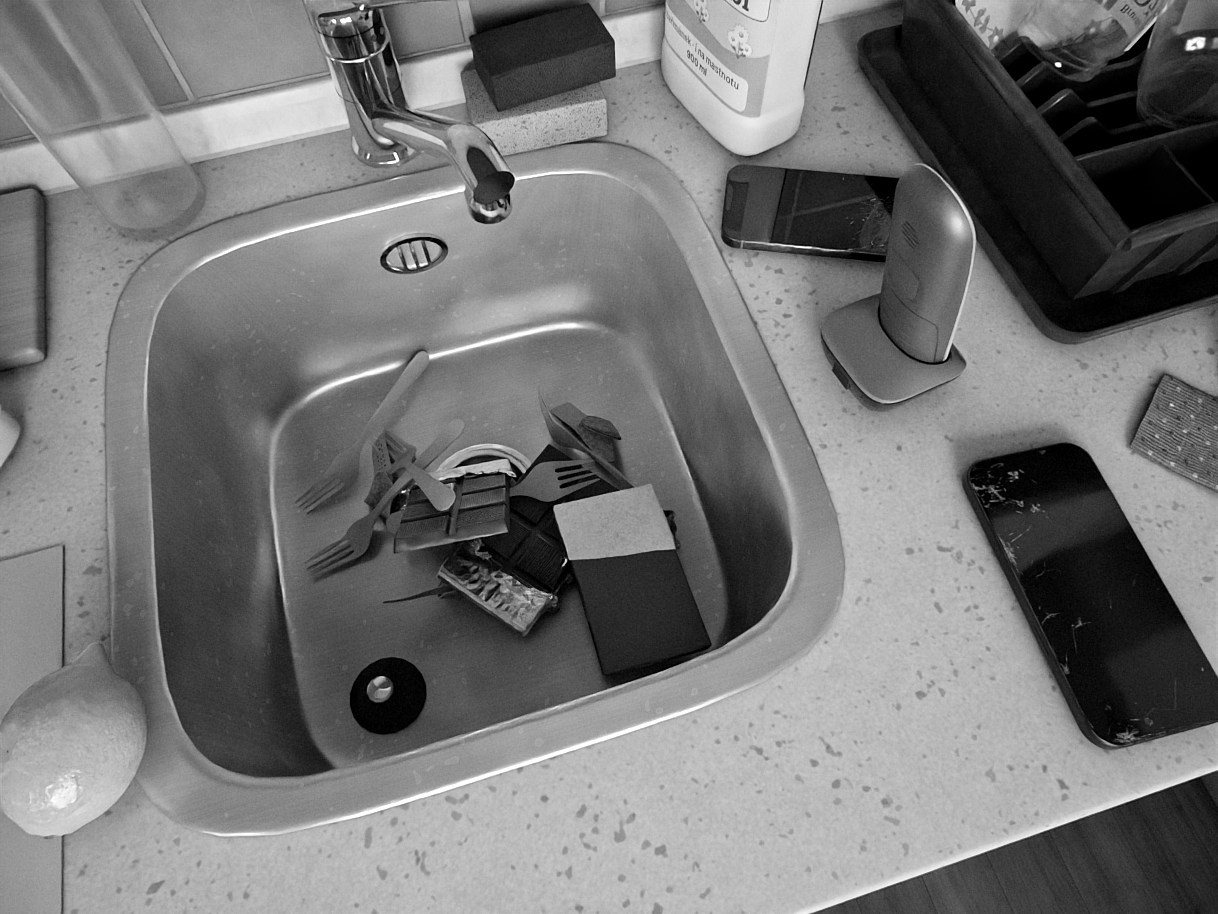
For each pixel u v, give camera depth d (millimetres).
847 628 436
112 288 549
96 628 444
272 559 627
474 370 715
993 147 540
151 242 566
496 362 718
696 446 643
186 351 570
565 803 400
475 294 674
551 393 705
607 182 592
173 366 553
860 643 432
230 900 384
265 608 594
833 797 399
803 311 529
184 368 566
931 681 423
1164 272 520
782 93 551
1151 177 509
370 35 512
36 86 543
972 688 421
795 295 535
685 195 572
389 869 389
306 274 605
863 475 476
